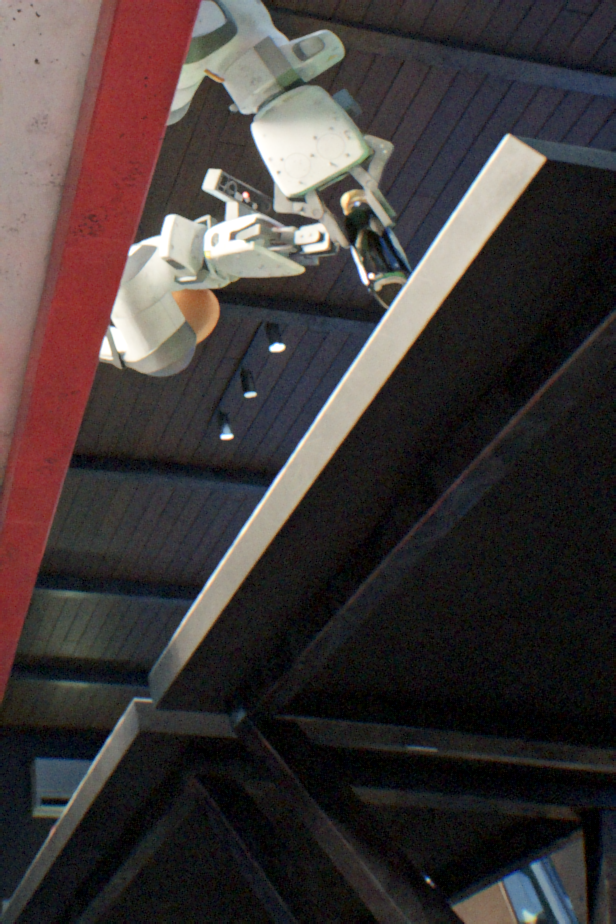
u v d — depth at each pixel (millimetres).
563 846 882
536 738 702
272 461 3751
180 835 923
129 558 4270
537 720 717
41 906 1087
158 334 867
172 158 2647
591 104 2571
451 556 554
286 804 865
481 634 628
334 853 607
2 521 416
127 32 240
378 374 442
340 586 555
